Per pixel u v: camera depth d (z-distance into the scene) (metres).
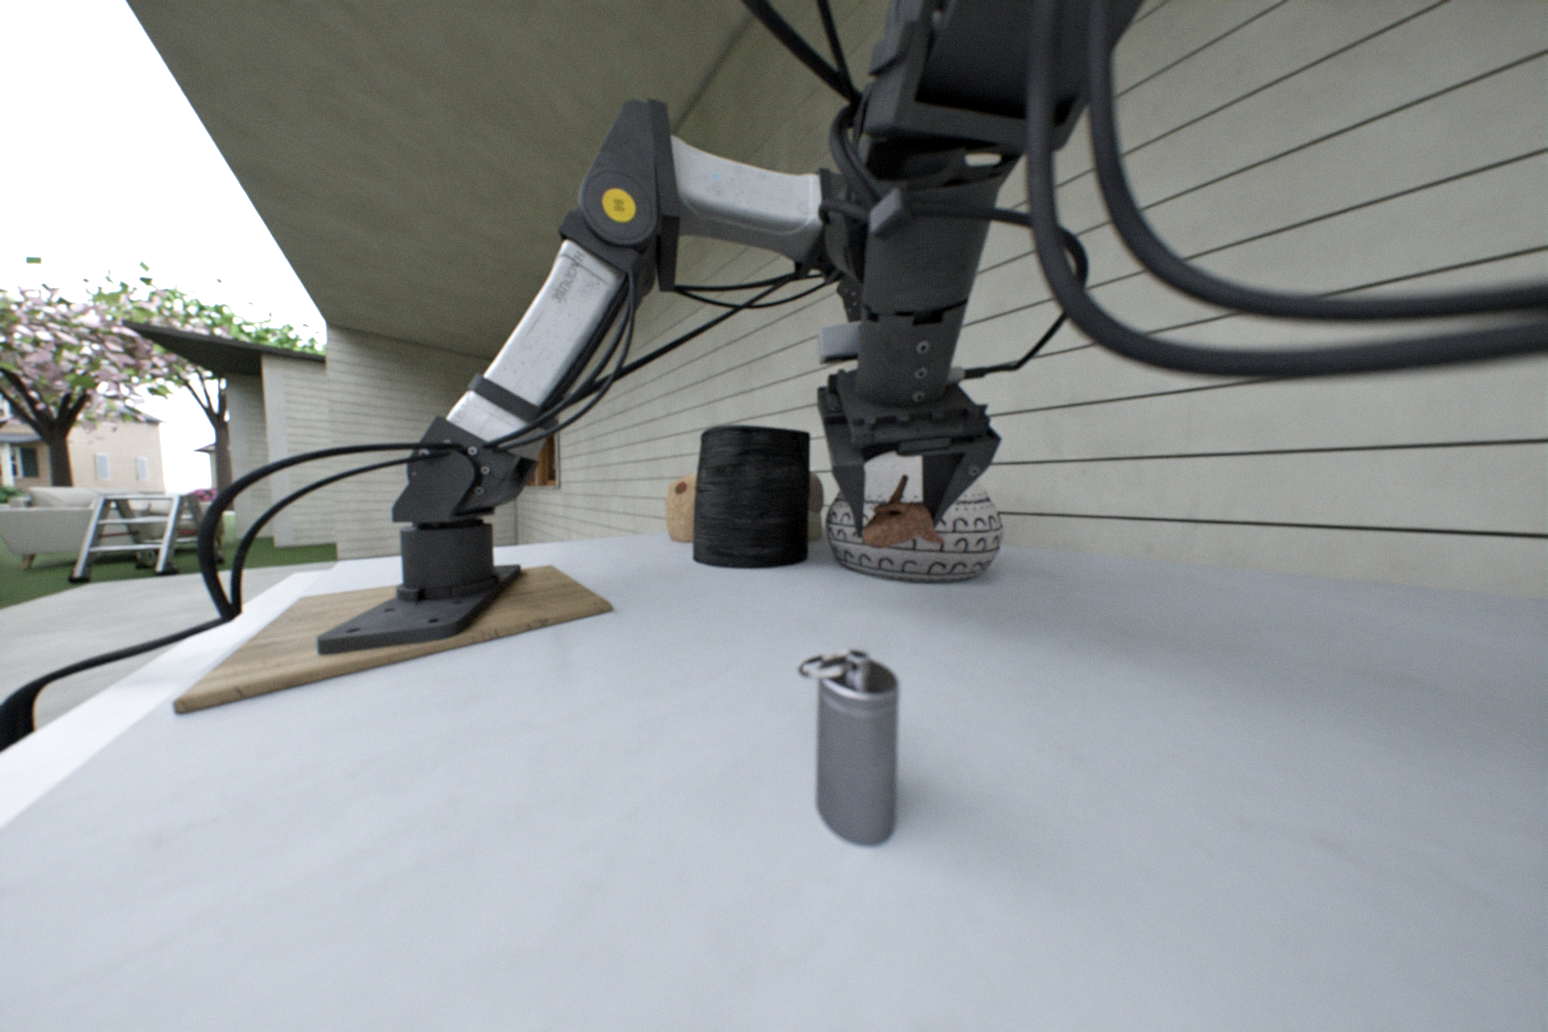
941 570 0.393
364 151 1.827
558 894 0.091
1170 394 0.601
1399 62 0.453
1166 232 0.598
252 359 4.818
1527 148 0.403
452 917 0.086
